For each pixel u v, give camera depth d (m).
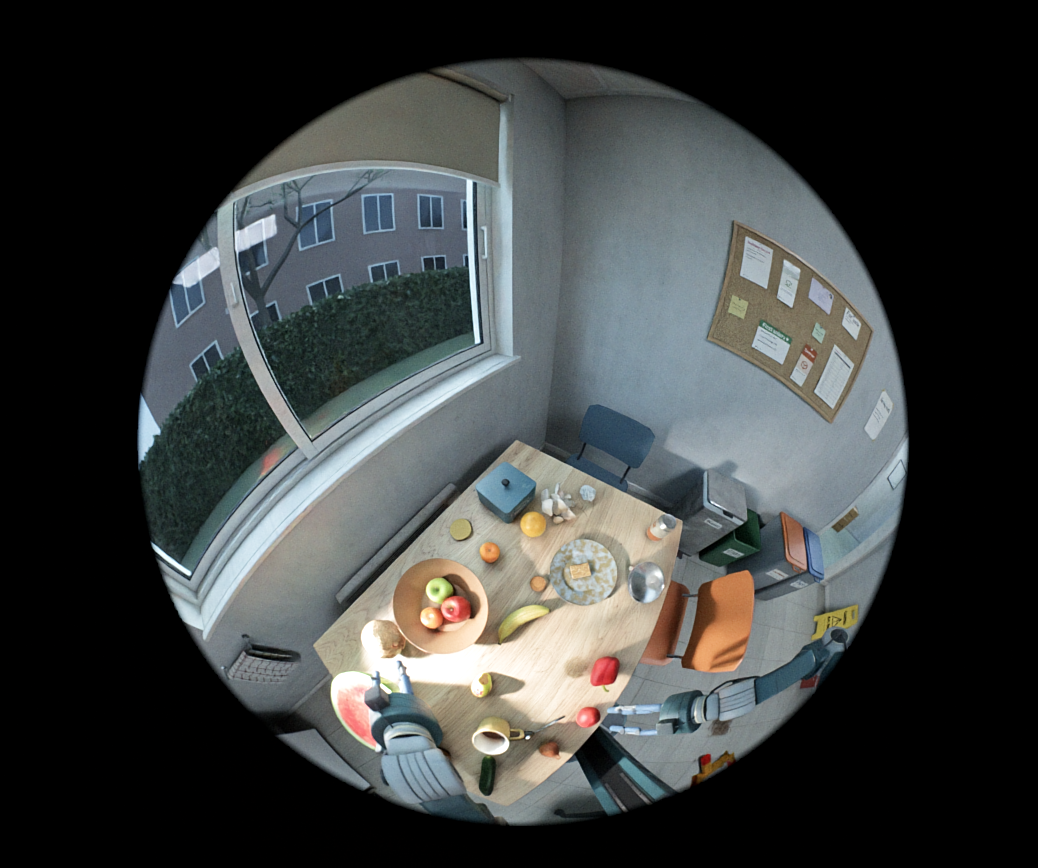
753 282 0.388
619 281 0.812
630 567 0.528
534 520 0.594
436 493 0.895
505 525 0.662
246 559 0.187
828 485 0.385
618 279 0.807
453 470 0.941
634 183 0.401
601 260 0.785
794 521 0.590
